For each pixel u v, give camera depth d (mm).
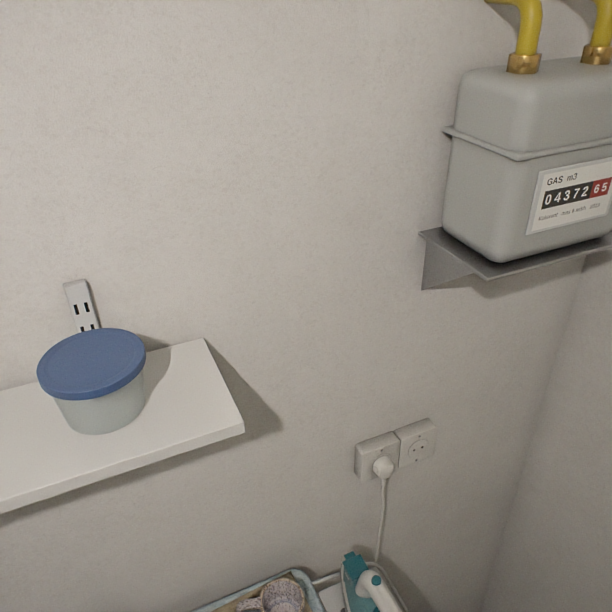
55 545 847
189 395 647
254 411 875
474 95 670
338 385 925
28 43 510
